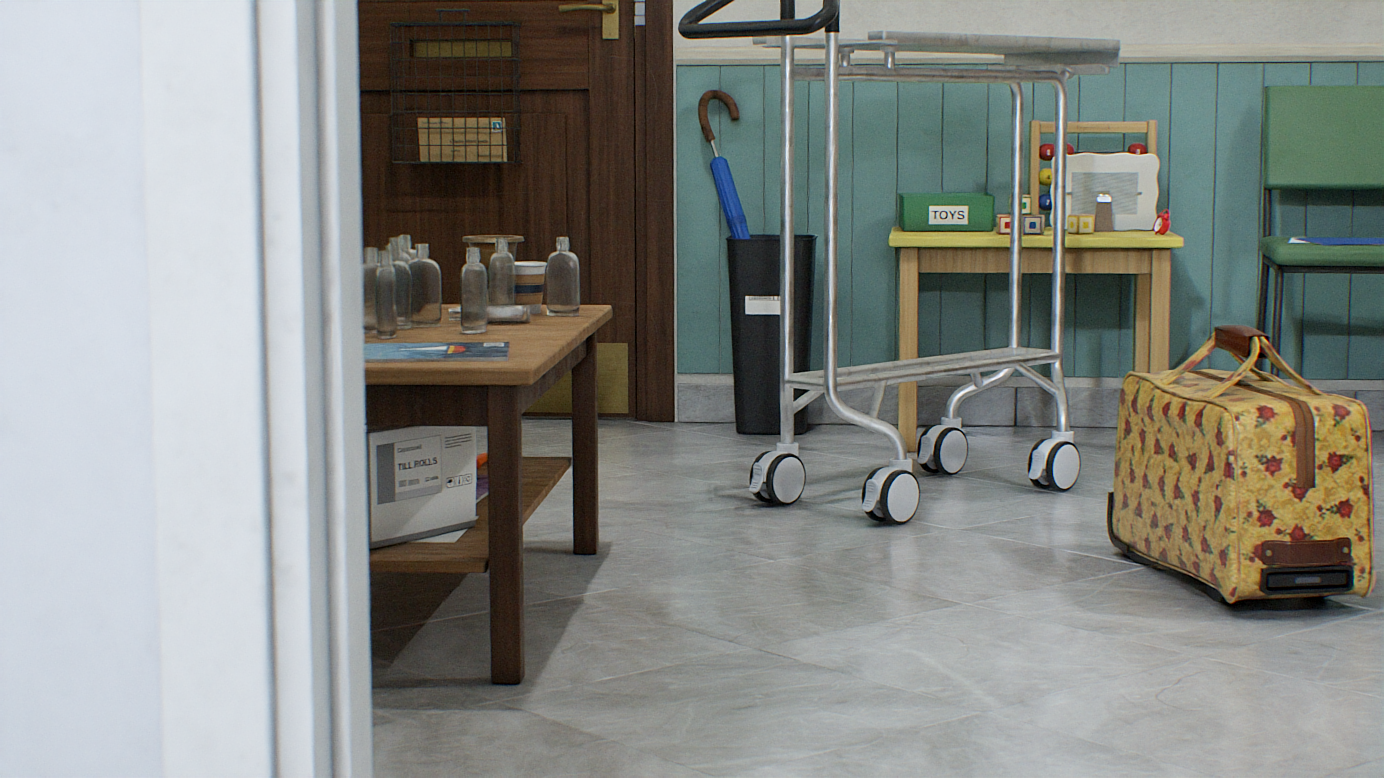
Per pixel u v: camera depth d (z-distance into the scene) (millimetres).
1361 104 5241
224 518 1396
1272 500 3406
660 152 5544
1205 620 3408
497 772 2627
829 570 3791
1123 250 5020
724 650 3225
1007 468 4879
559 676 3078
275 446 1403
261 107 1378
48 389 1415
